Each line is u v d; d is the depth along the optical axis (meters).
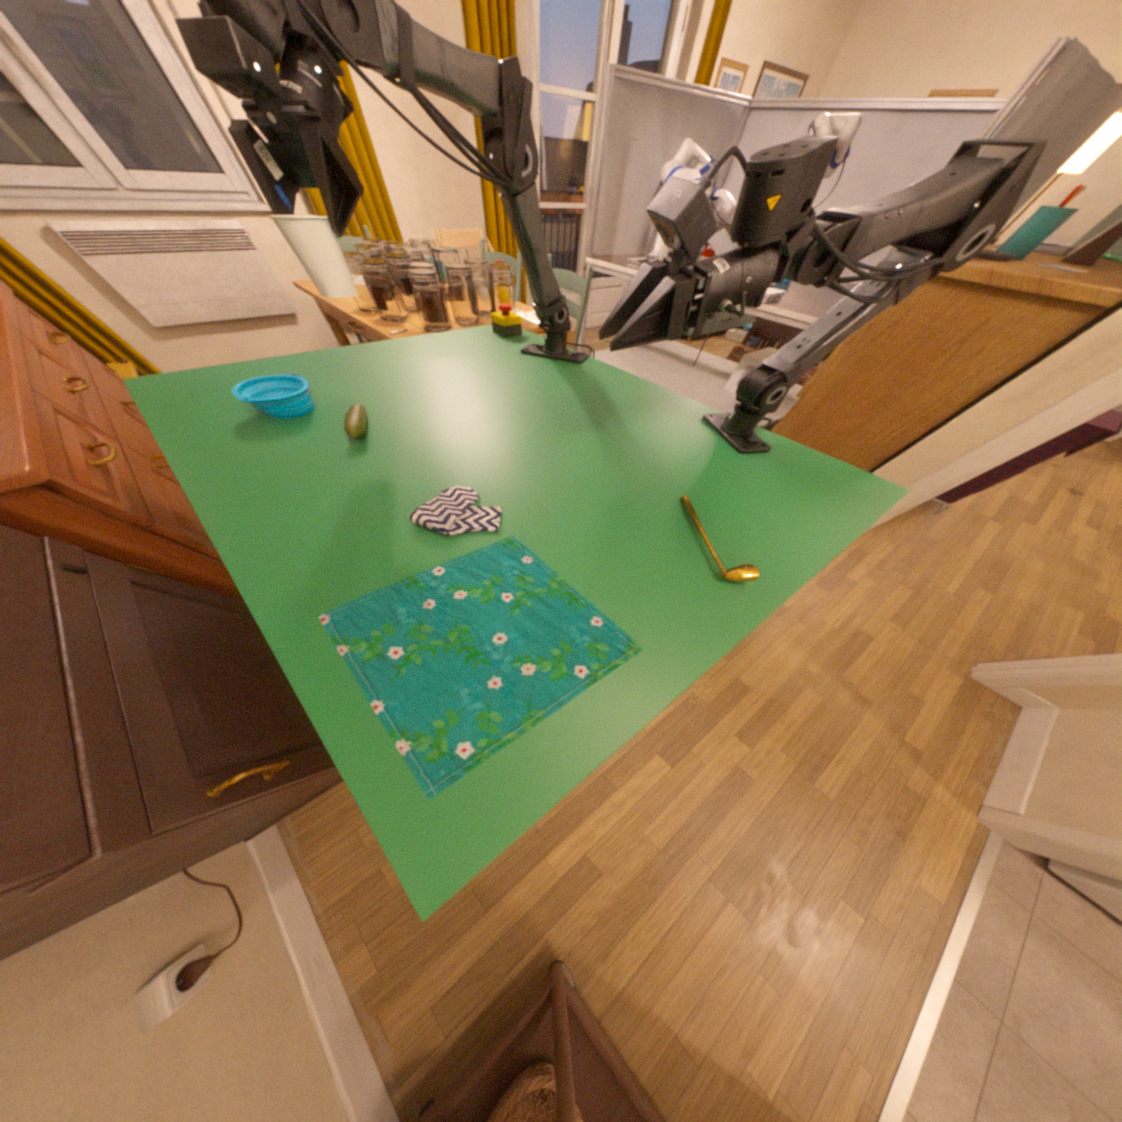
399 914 0.773
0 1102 0.364
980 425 0.802
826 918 0.812
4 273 1.376
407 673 0.330
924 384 0.873
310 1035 0.609
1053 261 0.820
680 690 0.337
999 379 0.781
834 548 0.480
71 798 0.315
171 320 1.781
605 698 0.328
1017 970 0.776
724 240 2.163
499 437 0.611
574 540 0.459
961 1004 0.739
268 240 1.791
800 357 0.496
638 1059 0.668
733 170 1.923
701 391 2.190
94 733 0.368
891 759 1.045
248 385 0.595
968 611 1.433
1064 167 1.992
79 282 1.573
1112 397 0.647
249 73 0.316
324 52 0.363
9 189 1.345
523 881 0.820
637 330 0.386
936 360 0.831
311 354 0.788
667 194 0.296
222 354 2.054
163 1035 0.481
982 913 0.834
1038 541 1.754
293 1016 0.611
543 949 0.752
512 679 0.333
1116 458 2.384
